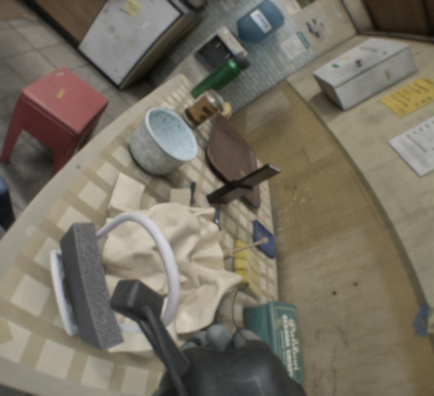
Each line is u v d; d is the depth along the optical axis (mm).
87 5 973
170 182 402
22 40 835
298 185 792
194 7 1222
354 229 514
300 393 80
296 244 629
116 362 178
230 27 1486
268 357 89
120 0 966
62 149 635
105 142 312
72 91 619
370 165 591
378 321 327
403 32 845
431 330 234
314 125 964
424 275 307
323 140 846
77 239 150
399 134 558
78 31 1109
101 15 1032
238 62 584
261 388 72
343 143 745
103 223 254
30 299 145
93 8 995
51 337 143
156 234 119
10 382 91
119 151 329
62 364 136
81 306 145
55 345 141
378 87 734
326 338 384
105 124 1234
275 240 702
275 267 605
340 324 384
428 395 166
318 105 1055
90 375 149
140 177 344
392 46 626
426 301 274
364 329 338
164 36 1181
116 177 303
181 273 268
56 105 546
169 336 91
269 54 1617
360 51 802
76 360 148
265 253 583
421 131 487
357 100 804
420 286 301
